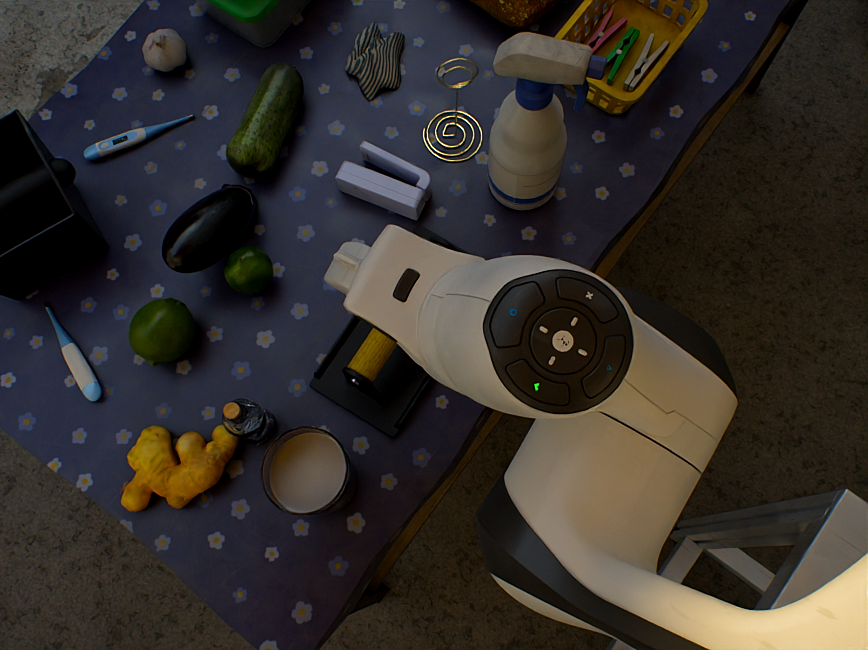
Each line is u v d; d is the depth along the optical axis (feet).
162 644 4.929
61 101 3.133
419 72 3.113
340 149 3.033
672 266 5.491
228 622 2.579
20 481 5.240
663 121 3.015
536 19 3.092
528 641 4.858
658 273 5.481
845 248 5.482
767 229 5.541
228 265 2.730
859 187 5.603
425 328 1.562
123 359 2.831
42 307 2.897
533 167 2.619
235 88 3.121
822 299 5.388
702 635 1.098
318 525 2.647
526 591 1.372
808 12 6.012
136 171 3.036
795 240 5.511
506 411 1.316
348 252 1.852
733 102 4.941
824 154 5.682
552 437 1.417
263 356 2.816
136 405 2.783
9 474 5.255
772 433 5.153
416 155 3.015
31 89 6.066
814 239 5.508
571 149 2.998
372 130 3.050
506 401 1.237
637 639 1.174
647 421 1.322
